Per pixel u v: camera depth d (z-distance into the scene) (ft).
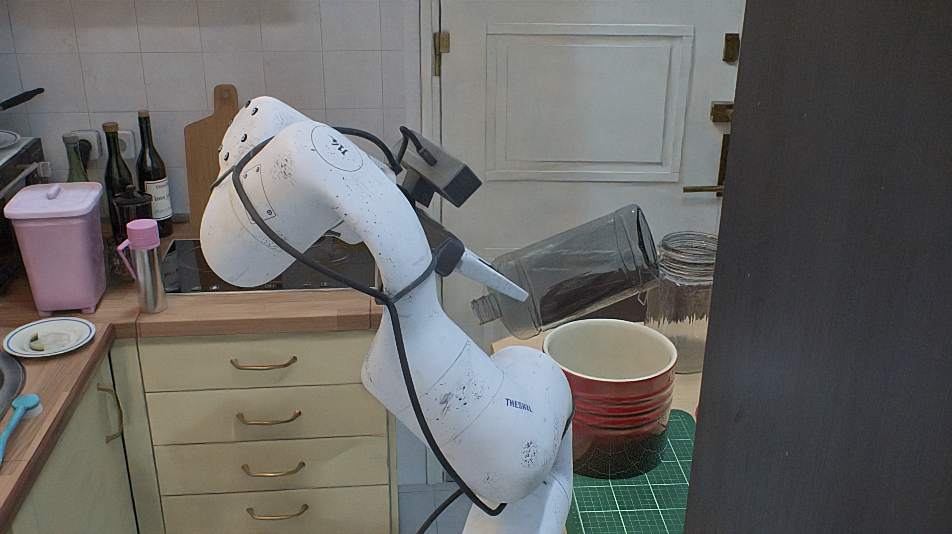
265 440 6.971
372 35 7.792
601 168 8.305
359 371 6.809
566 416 2.559
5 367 5.790
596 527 3.668
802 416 1.767
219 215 2.237
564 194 8.403
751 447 2.025
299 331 6.564
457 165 2.533
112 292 6.850
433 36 7.858
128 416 6.766
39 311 6.444
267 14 7.643
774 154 1.858
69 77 7.683
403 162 2.744
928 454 1.353
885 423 1.469
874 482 1.508
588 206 8.446
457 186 2.527
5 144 7.028
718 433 2.229
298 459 7.051
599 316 6.297
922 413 1.365
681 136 8.163
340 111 8.015
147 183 7.634
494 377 2.357
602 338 4.303
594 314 6.276
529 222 8.510
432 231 2.608
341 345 6.712
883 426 1.475
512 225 8.522
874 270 1.488
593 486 3.913
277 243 2.055
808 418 1.742
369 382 2.314
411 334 2.248
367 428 7.005
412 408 2.300
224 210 2.226
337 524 7.320
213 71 7.779
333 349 6.718
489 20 7.807
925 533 1.367
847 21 1.550
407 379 2.177
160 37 7.631
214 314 6.528
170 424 6.826
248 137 2.344
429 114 8.075
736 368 2.099
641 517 3.728
